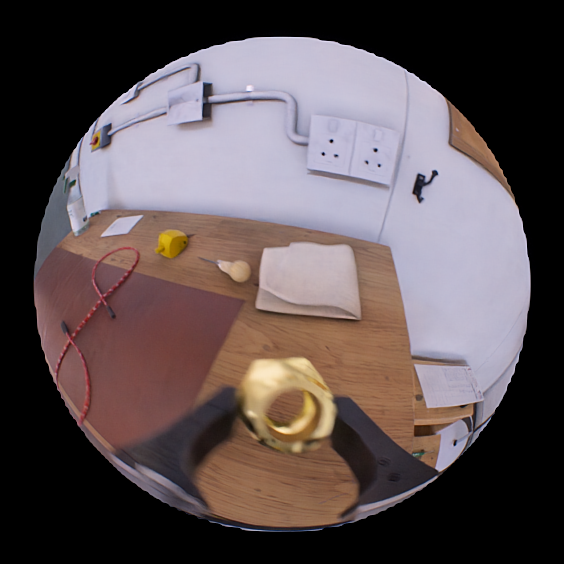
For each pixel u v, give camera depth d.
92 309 0.284
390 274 0.399
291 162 0.443
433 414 0.525
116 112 0.374
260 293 0.327
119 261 0.387
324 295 0.309
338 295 0.307
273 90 0.339
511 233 0.338
